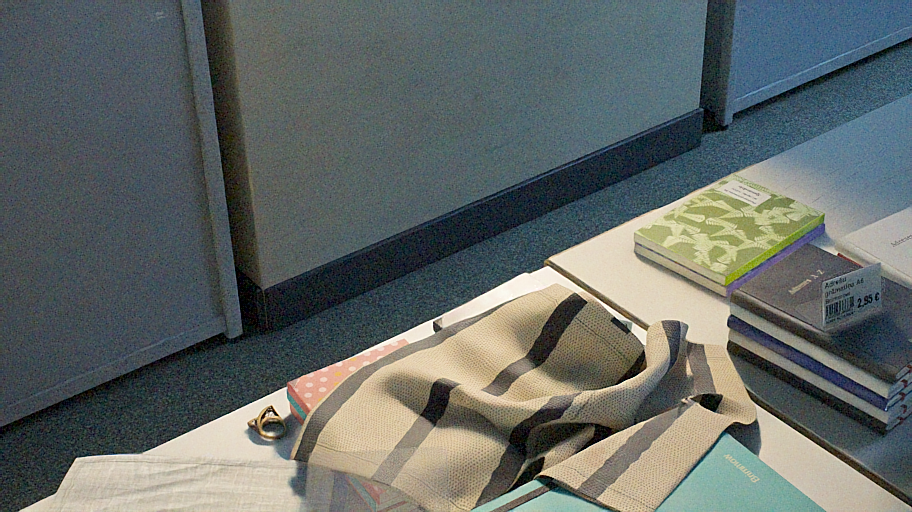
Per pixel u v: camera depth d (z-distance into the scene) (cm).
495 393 107.9
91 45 179.1
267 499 101.2
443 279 228.3
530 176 239.8
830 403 108.8
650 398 109.1
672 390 110.7
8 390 193.7
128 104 186.1
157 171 193.5
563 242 236.8
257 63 195.1
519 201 238.9
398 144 217.9
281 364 210.2
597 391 103.5
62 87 179.1
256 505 100.7
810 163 141.6
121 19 180.2
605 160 248.3
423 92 216.5
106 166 188.1
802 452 104.5
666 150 257.8
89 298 195.5
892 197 135.6
